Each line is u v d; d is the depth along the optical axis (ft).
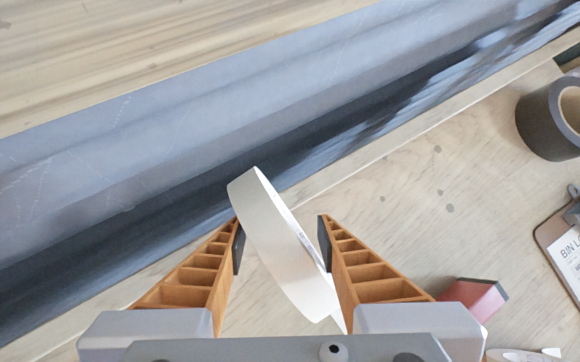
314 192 0.820
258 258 1.030
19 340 0.601
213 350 0.186
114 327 0.235
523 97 1.485
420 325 0.233
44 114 0.300
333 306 0.440
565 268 1.291
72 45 0.246
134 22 0.257
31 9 0.204
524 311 1.209
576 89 1.388
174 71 0.349
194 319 0.242
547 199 1.382
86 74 0.282
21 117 0.288
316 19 0.410
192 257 0.356
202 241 0.724
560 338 1.215
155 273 0.685
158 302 0.300
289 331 0.993
